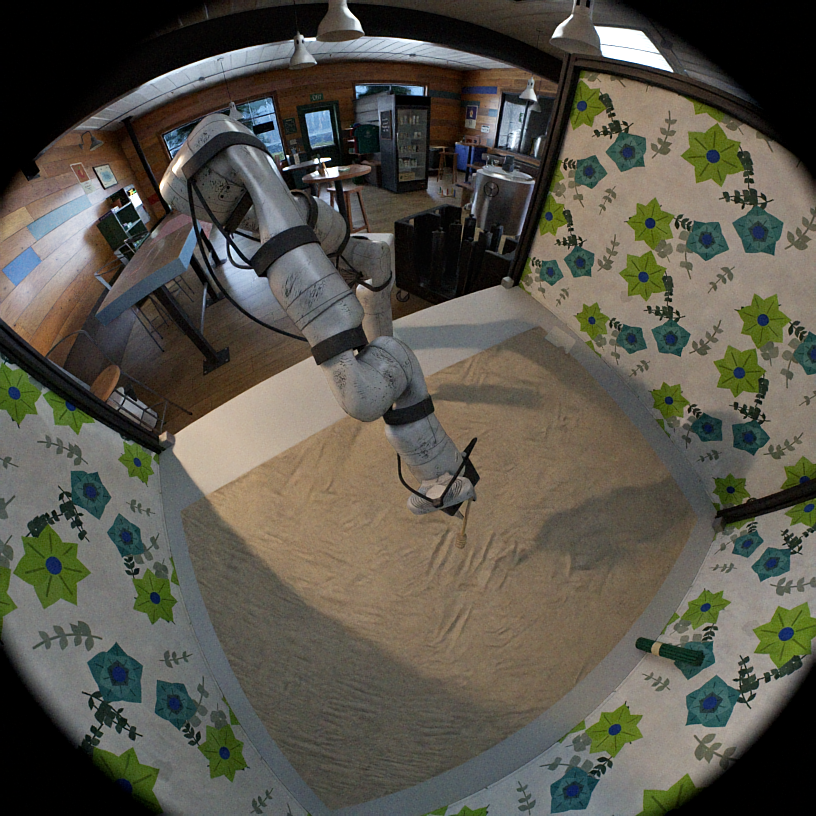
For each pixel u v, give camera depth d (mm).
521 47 1301
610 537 515
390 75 3004
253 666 372
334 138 4151
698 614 318
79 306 1329
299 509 558
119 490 394
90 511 284
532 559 506
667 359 561
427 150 3427
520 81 2610
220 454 617
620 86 198
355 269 528
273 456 620
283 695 346
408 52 2153
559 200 594
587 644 396
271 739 280
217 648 380
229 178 147
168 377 1859
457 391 713
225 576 468
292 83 2458
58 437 251
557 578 480
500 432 655
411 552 520
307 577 486
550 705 331
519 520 549
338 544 525
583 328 808
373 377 250
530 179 1644
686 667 228
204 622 406
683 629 322
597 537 518
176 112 1728
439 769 264
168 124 1833
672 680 229
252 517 543
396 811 192
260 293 2382
